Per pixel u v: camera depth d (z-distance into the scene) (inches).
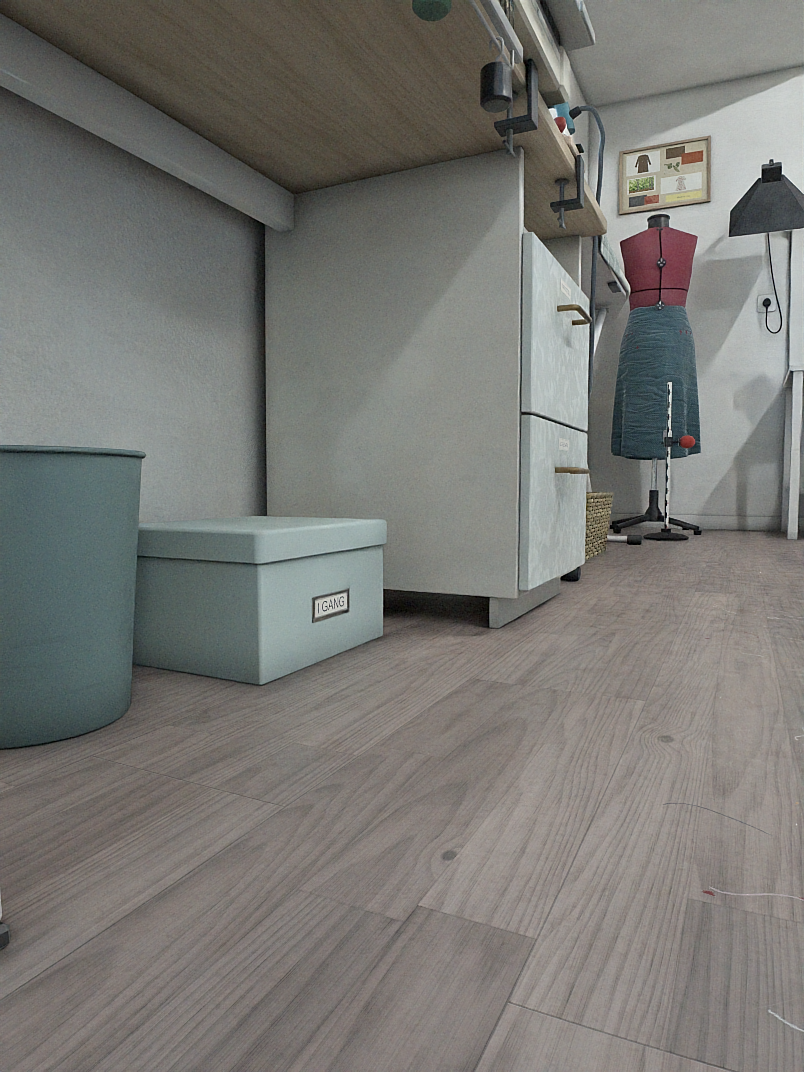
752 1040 10.41
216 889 14.66
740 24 114.91
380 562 39.38
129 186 37.79
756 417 134.23
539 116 35.85
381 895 14.50
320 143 38.91
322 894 14.52
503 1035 10.65
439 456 42.50
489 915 13.80
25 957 12.31
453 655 35.40
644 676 31.39
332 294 45.09
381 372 43.88
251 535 29.33
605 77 132.23
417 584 43.72
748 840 16.63
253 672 30.02
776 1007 11.09
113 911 13.80
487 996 11.52
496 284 40.20
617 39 120.29
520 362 40.14
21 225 32.15
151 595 32.44
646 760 21.71
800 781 19.95
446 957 12.53
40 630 22.27
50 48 29.23
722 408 136.85
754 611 47.58
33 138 32.42
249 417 48.00
